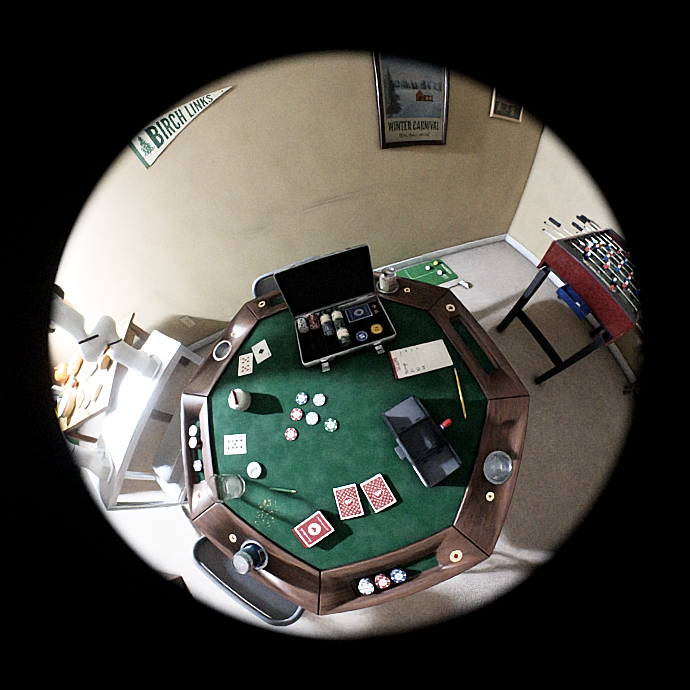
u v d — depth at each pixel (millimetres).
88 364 981
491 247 1968
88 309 934
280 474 528
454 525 389
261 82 497
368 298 767
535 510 785
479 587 619
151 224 831
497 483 417
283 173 948
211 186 846
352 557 390
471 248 1988
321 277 679
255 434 598
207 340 1777
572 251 658
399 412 525
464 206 1505
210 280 1327
